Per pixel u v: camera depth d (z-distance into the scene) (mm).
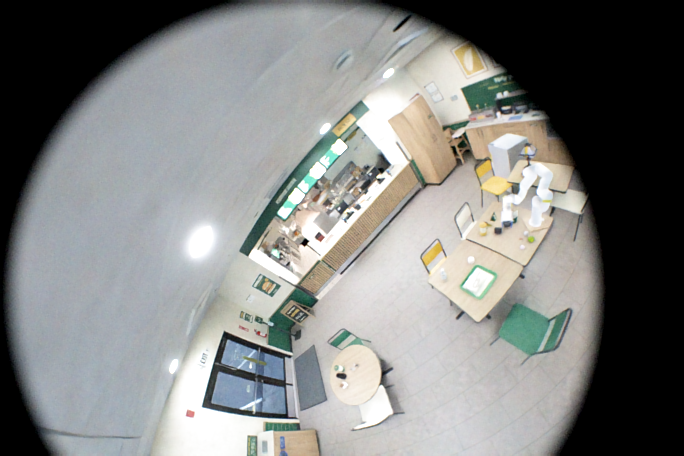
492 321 999
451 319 1477
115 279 198
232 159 413
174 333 973
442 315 1609
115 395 251
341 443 1736
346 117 1802
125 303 263
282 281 3947
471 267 991
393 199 2954
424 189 2718
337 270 4012
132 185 133
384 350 2142
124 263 212
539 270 563
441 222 2091
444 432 885
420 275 2166
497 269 749
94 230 102
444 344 1428
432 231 2223
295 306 4014
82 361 117
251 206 1413
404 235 2821
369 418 1380
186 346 2022
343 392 1605
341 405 2187
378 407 1388
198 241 632
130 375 364
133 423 401
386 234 3338
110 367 227
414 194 2922
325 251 3655
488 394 730
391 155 2596
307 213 13480
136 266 264
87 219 81
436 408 1118
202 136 205
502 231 733
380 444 1338
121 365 287
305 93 356
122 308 254
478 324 1142
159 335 630
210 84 100
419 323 1863
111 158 69
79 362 108
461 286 1033
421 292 2037
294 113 474
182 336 1374
